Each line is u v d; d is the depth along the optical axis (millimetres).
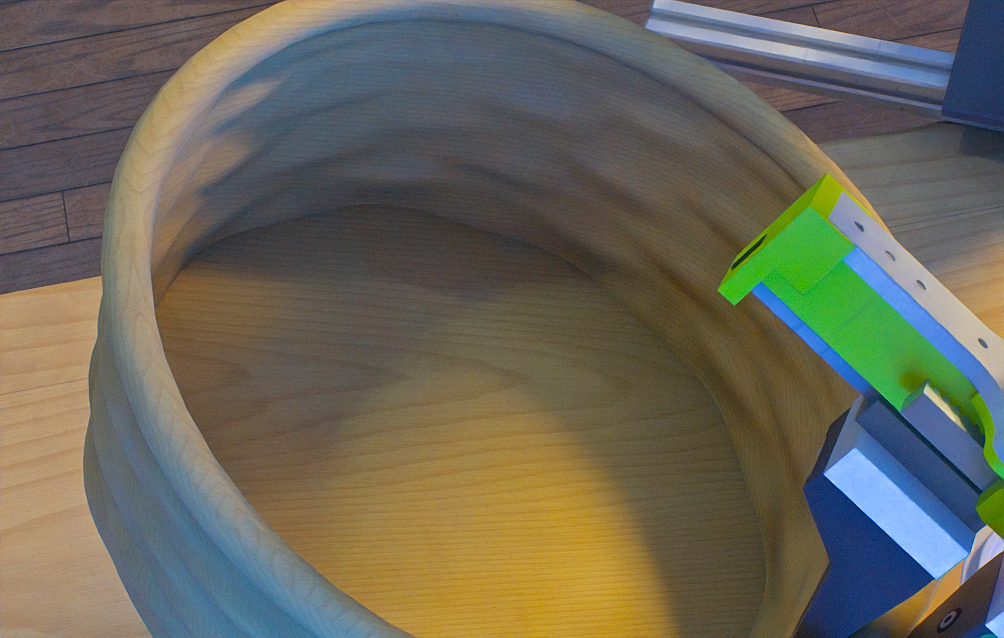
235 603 606
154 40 2267
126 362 599
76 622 896
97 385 658
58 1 2298
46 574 908
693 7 1028
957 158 1004
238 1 2290
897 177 999
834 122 2185
